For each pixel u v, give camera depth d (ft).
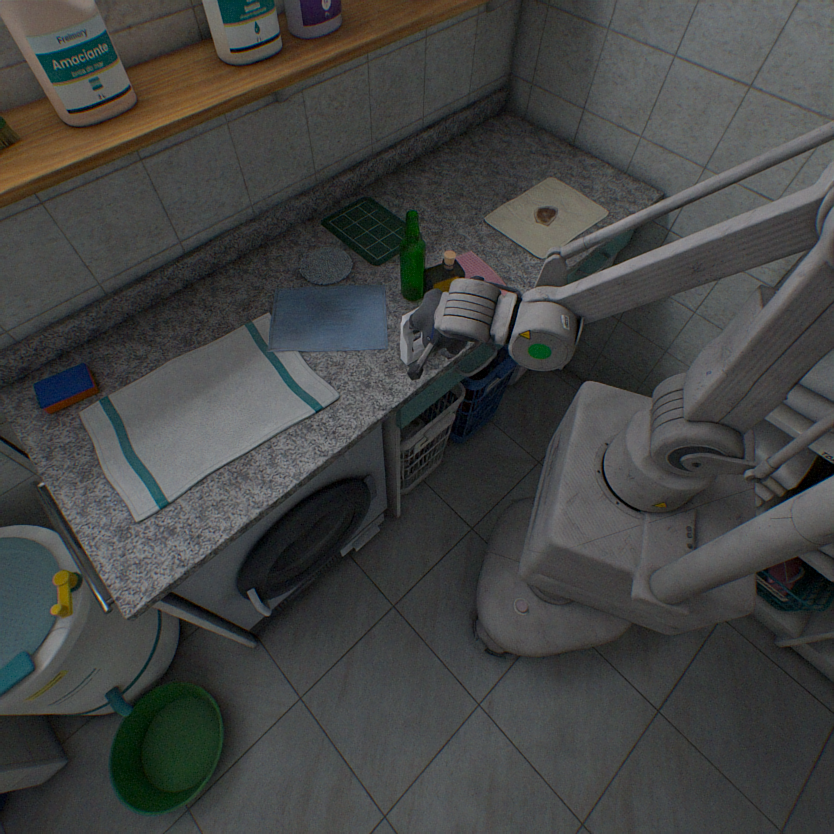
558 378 7.140
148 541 2.881
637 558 2.612
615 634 4.596
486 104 5.091
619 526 2.705
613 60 4.336
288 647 5.272
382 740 4.849
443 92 4.655
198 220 3.728
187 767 4.711
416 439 4.770
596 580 2.867
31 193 2.293
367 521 5.499
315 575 5.444
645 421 2.547
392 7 3.255
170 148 3.257
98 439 3.204
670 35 3.921
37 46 2.169
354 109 4.076
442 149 4.978
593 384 3.191
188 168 3.425
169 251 3.724
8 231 2.916
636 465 2.495
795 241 1.542
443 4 3.287
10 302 3.172
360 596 5.549
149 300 3.792
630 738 4.877
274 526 3.772
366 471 4.479
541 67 4.854
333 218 4.391
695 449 2.193
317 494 3.924
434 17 3.230
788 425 3.716
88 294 3.497
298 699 5.023
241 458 3.166
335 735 4.867
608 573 2.712
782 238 1.545
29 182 2.261
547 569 3.013
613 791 4.658
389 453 4.634
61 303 3.404
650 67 4.156
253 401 3.375
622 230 1.845
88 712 4.366
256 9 2.664
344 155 4.308
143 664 4.531
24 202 2.880
